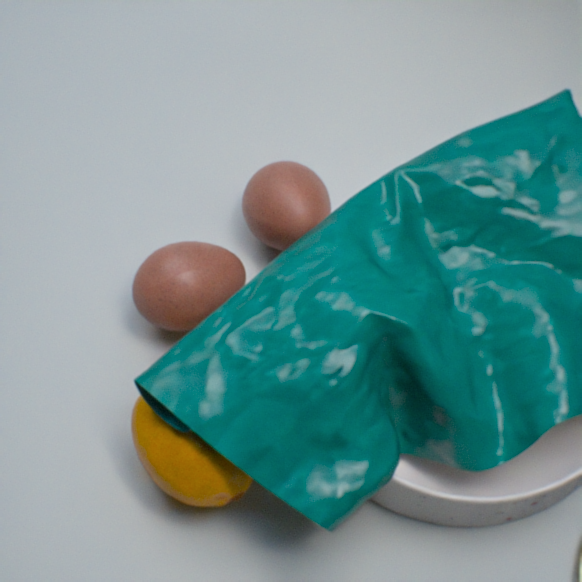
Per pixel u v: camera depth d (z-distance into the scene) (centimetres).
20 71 106.5
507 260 97.0
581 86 108.7
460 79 108.3
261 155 105.4
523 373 93.9
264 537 96.4
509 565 96.7
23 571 94.8
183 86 106.9
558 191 97.0
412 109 107.3
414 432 95.7
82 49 107.4
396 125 106.8
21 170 104.0
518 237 96.7
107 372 99.5
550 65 109.2
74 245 102.3
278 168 99.0
